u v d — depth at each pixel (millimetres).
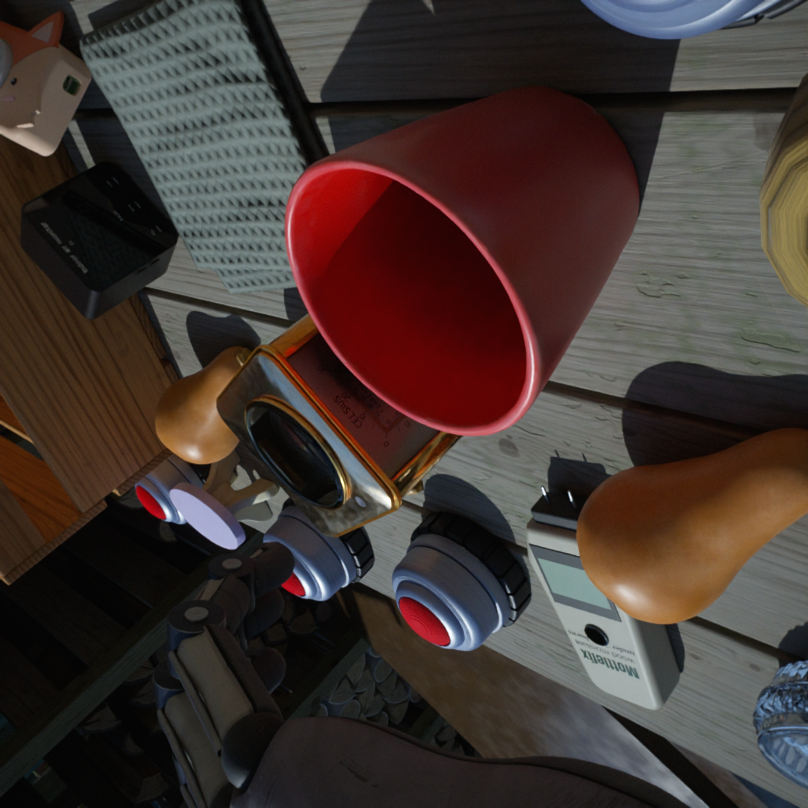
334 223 317
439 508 561
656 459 396
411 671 1853
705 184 296
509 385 307
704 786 1351
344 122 397
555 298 262
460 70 335
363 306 336
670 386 363
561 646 565
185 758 181
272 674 229
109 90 491
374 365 333
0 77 503
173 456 790
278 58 396
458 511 547
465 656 1611
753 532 329
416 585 533
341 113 398
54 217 535
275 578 217
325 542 656
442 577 523
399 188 331
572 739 1519
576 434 423
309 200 296
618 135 304
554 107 296
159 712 194
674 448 384
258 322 572
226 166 462
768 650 429
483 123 279
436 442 361
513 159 267
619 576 355
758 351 323
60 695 1607
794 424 332
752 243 297
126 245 548
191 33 411
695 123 285
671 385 362
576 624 479
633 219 313
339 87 386
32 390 628
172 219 536
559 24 296
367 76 370
